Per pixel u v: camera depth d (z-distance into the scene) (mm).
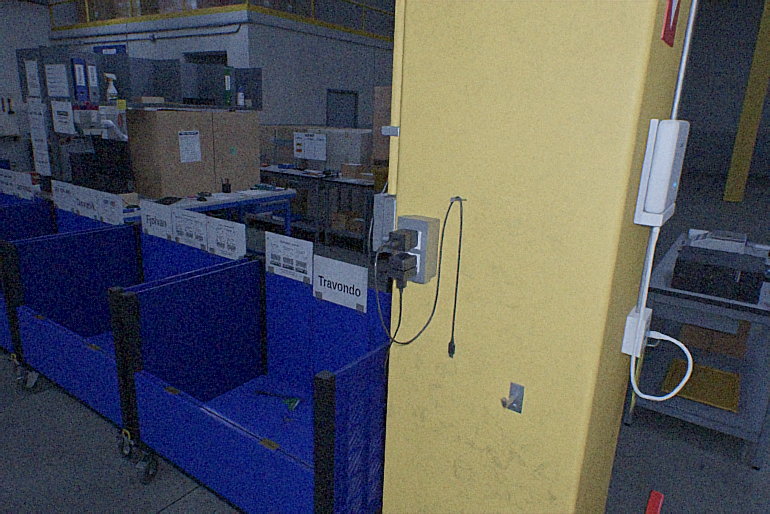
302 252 2752
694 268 2812
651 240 910
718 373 3419
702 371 3438
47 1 11054
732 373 3405
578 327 777
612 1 668
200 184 4996
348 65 9874
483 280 853
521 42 743
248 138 5363
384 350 1940
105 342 3460
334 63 9552
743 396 3167
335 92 9784
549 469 851
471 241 852
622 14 664
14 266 3052
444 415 953
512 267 819
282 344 2995
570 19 700
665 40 723
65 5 11484
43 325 2897
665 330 4118
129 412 2534
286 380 3038
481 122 801
